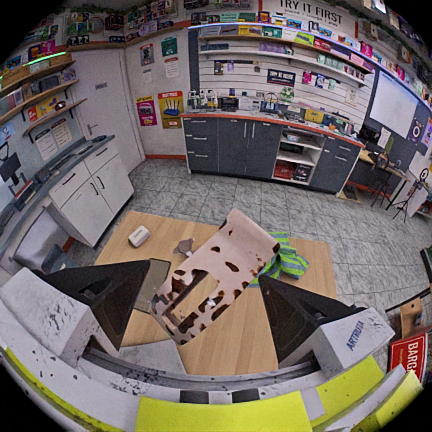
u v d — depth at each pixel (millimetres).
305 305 61
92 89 1081
